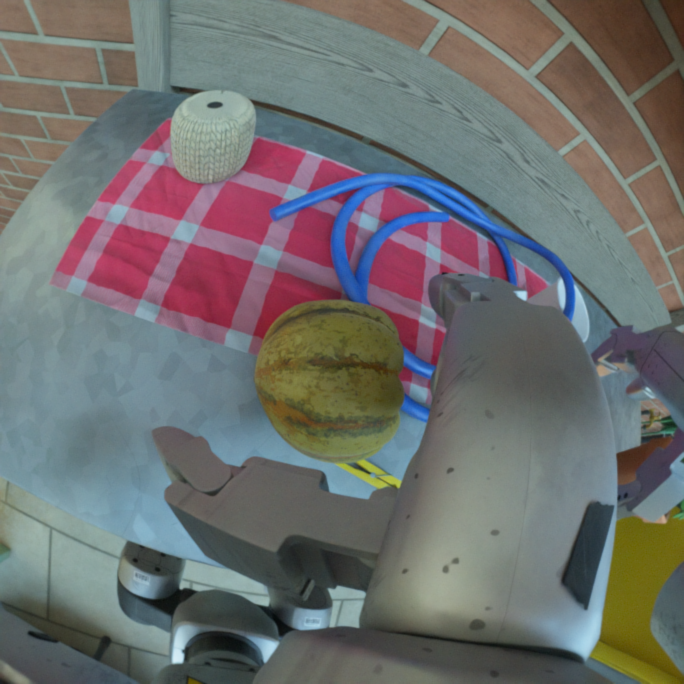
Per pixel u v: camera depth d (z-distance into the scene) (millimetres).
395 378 148
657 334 104
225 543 52
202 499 57
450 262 309
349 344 143
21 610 391
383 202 296
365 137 351
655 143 179
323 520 52
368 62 216
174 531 159
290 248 243
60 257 163
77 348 160
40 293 151
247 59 216
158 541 151
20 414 126
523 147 266
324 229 260
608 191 286
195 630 194
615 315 507
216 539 54
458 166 330
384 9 166
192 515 53
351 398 135
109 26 151
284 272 236
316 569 54
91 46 167
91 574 585
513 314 61
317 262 249
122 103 209
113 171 195
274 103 281
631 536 536
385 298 265
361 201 272
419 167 384
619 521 619
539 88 202
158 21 142
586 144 240
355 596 938
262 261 231
